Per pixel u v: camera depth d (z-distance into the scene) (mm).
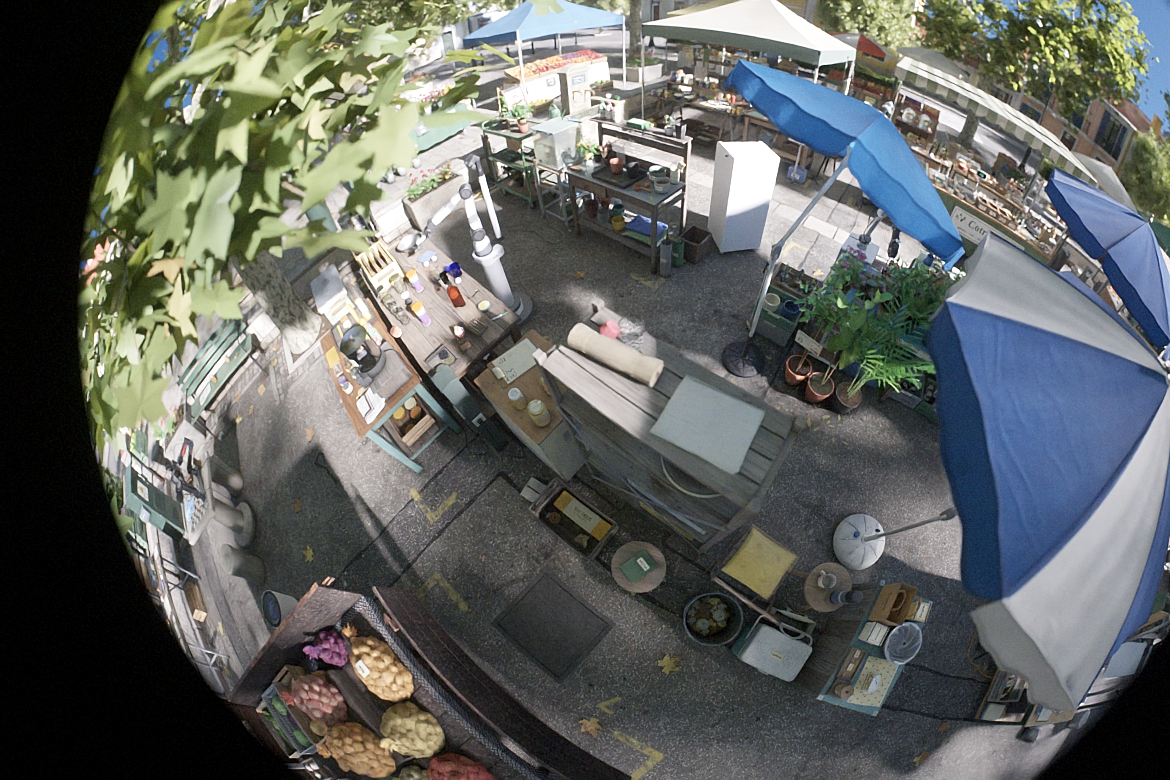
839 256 3025
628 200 3324
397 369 1813
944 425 669
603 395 1162
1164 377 291
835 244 4293
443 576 1727
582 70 5233
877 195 1144
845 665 1123
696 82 5910
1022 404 536
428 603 1562
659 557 1676
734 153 3208
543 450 1796
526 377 1974
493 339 2080
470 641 1448
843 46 5007
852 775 693
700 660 1527
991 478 485
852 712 1122
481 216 4510
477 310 2231
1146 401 315
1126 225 953
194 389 1553
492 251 2754
